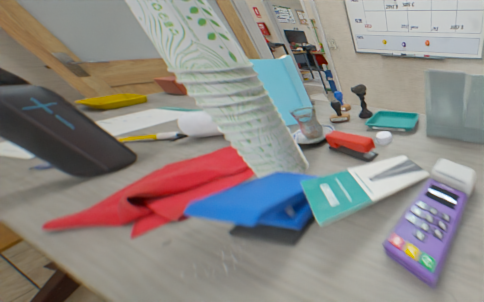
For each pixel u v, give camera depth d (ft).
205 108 0.749
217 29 0.686
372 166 1.073
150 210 0.831
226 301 0.583
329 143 1.364
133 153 1.171
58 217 0.823
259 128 0.868
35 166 1.081
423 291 0.621
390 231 0.810
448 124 1.737
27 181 1.009
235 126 0.806
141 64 4.015
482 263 0.704
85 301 2.577
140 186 0.834
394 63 4.841
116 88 3.800
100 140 1.034
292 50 14.479
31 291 2.658
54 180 1.021
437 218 0.779
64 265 0.660
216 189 0.962
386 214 0.887
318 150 1.364
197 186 0.969
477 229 0.830
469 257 0.722
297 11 20.179
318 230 0.804
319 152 1.341
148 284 0.616
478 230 0.826
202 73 0.676
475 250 0.747
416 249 0.655
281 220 0.738
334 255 0.714
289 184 0.800
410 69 4.805
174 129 1.590
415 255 0.636
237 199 0.658
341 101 2.062
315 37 11.600
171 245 0.730
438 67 4.555
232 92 0.745
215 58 0.684
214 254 0.705
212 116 0.771
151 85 4.204
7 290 2.660
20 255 3.070
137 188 0.820
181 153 1.281
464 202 0.872
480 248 0.755
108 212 0.805
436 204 0.845
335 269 0.671
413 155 1.342
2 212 0.837
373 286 0.629
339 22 4.641
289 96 1.625
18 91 0.832
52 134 0.907
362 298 0.599
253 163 0.936
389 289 0.623
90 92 3.531
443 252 0.657
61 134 0.926
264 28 12.145
